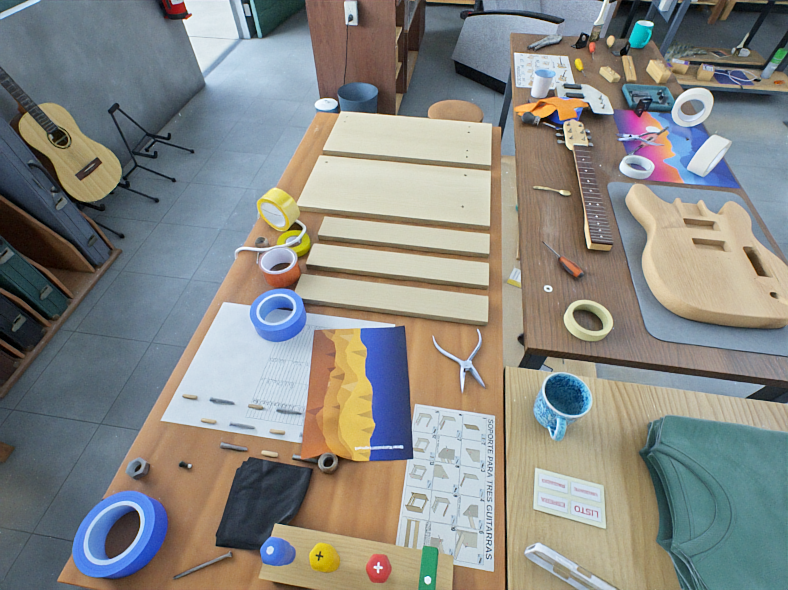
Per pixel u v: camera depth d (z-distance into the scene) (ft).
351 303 3.063
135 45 8.869
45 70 7.022
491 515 2.227
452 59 12.623
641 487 2.322
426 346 2.900
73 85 7.564
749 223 3.504
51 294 6.171
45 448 5.172
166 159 9.175
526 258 3.447
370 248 3.512
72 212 6.350
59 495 4.831
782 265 3.196
